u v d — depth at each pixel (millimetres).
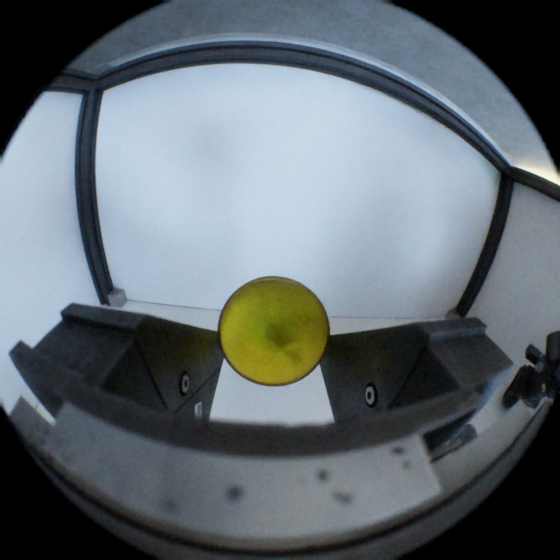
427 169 339
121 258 417
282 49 197
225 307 103
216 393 315
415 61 596
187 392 55
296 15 454
